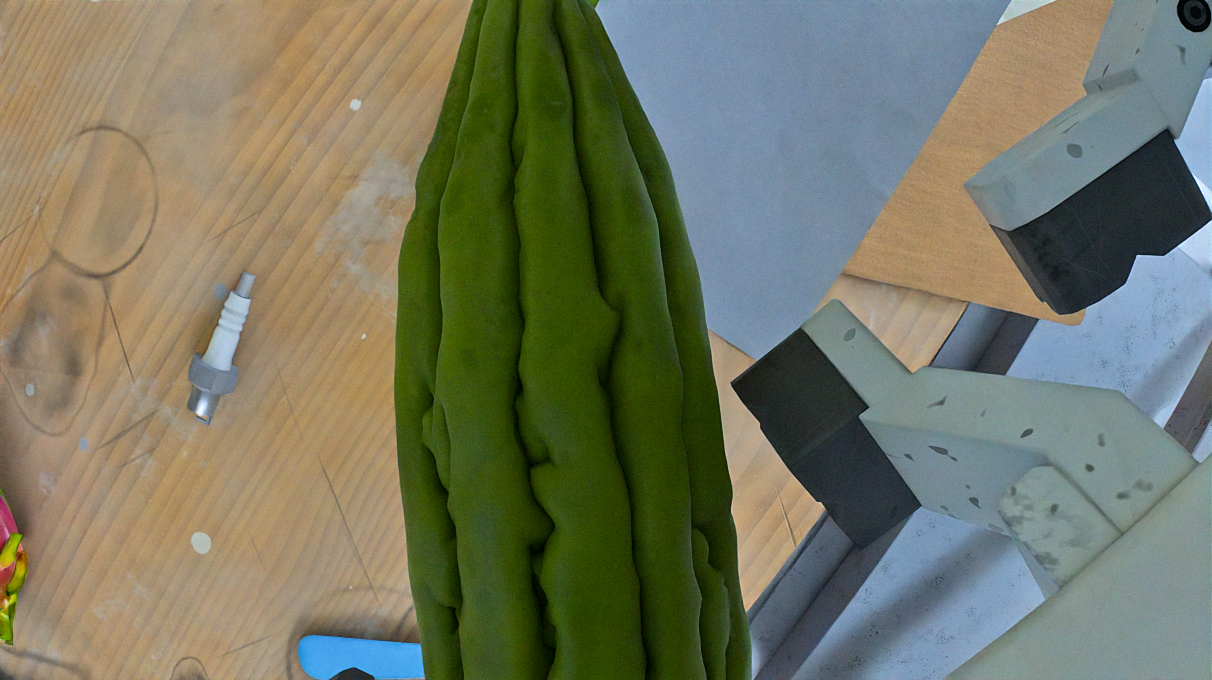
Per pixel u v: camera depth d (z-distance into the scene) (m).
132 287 0.371
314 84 0.362
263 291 0.370
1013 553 1.030
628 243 0.080
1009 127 0.352
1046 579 0.060
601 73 0.085
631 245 0.080
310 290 0.369
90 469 0.379
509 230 0.080
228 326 0.353
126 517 0.380
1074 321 0.361
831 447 0.079
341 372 0.372
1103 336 1.006
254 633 0.383
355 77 0.361
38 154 0.367
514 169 0.082
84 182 0.367
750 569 0.375
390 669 0.371
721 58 0.339
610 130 0.082
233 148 0.365
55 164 0.367
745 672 0.089
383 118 0.363
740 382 0.090
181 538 0.380
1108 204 0.069
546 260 0.078
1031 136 0.082
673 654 0.081
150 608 0.384
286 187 0.366
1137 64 0.065
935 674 1.045
